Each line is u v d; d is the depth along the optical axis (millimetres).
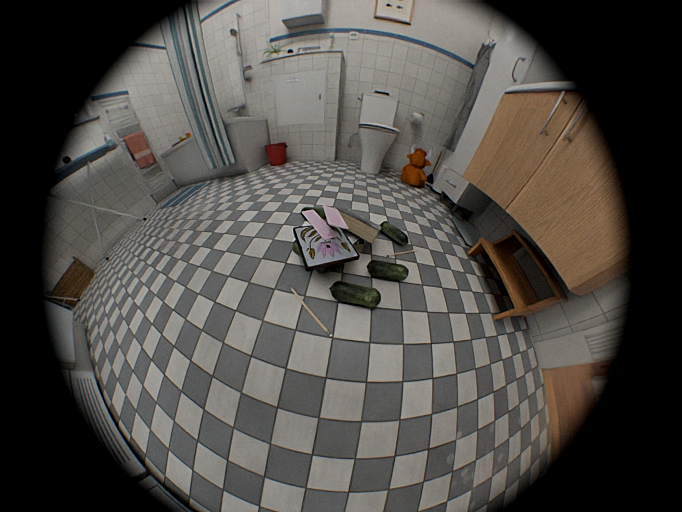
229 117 911
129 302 202
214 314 287
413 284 401
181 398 123
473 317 323
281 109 833
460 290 392
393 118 830
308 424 166
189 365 184
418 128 928
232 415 146
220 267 385
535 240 170
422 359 260
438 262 471
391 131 687
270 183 843
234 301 322
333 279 395
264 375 223
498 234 539
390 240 522
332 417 181
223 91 613
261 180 896
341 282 340
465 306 351
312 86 654
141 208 641
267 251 444
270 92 672
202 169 940
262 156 1134
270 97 715
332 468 100
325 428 163
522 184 188
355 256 357
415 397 201
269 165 1223
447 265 465
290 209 615
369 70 554
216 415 133
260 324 296
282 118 914
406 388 218
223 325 275
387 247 495
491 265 499
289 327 301
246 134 792
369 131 733
